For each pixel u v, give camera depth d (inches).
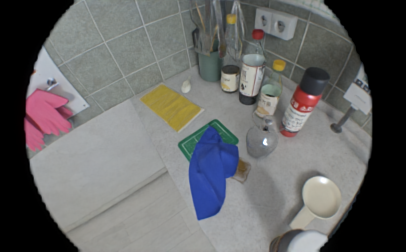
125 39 21.50
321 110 21.12
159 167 50.26
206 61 24.60
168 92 27.51
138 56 24.31
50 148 24.52
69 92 21.05
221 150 17.64
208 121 22.62
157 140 21.72
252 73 18.71
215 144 19.20
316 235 8.12
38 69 16.31
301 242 8.11
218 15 14.18
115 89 25.62
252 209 15.00
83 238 42.19
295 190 15.41
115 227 44.26
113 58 22.22
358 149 16.64
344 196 13.89
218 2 13.43
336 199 13.65
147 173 48.50
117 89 25.84
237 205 15.44
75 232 43.37
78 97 22.35
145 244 40.75
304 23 17.13
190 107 24.53
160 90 28.19
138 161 41.95
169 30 24.32
